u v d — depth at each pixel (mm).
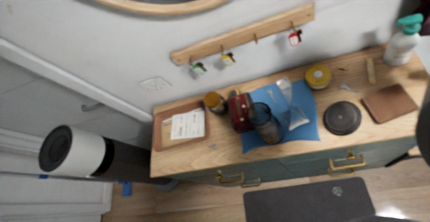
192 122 903
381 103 663
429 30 628
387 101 659
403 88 656
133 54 690
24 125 1274
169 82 851
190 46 670
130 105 981
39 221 1565
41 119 1223
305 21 605
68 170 1103
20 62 651
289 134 746
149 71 776
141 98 945
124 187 2012
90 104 1117
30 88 946
